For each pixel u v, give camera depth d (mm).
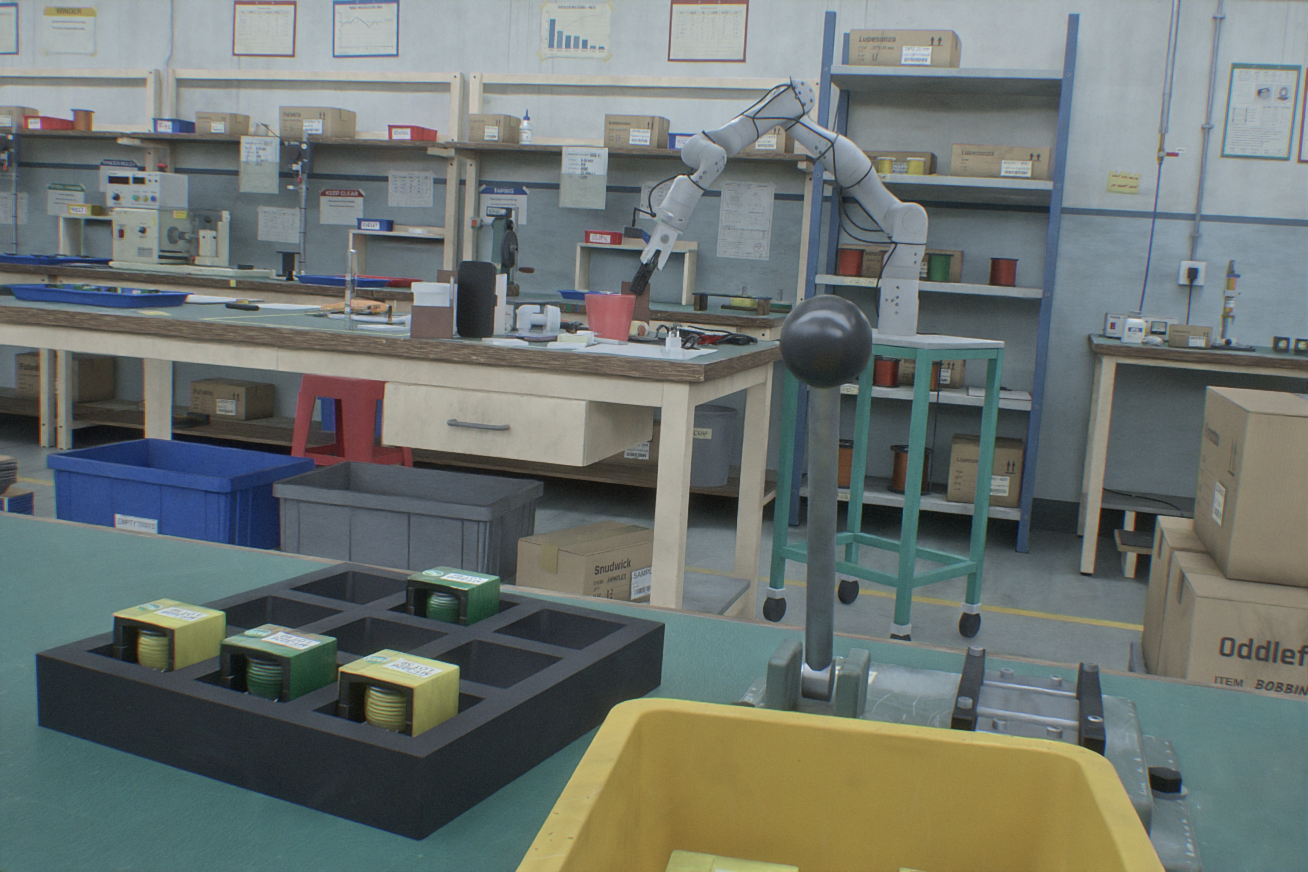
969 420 4844
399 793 403
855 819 351
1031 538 4643
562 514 4570
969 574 3306
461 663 513
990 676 491
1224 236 4511
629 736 336
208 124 5427
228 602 550
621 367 2321
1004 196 4715
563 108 5176
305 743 417
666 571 2377
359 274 5439
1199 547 2471
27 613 606
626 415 2620
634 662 535
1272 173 4442
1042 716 448
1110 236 4623
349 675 434
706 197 5045
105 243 5901
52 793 417
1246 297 4512
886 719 462
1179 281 4543
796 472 4592
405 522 2769
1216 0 4431
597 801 296
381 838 402
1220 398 2442
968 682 461
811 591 444
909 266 3180
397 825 404
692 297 5051
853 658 459
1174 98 4508
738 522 3035
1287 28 4376
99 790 422
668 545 2370
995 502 4453
